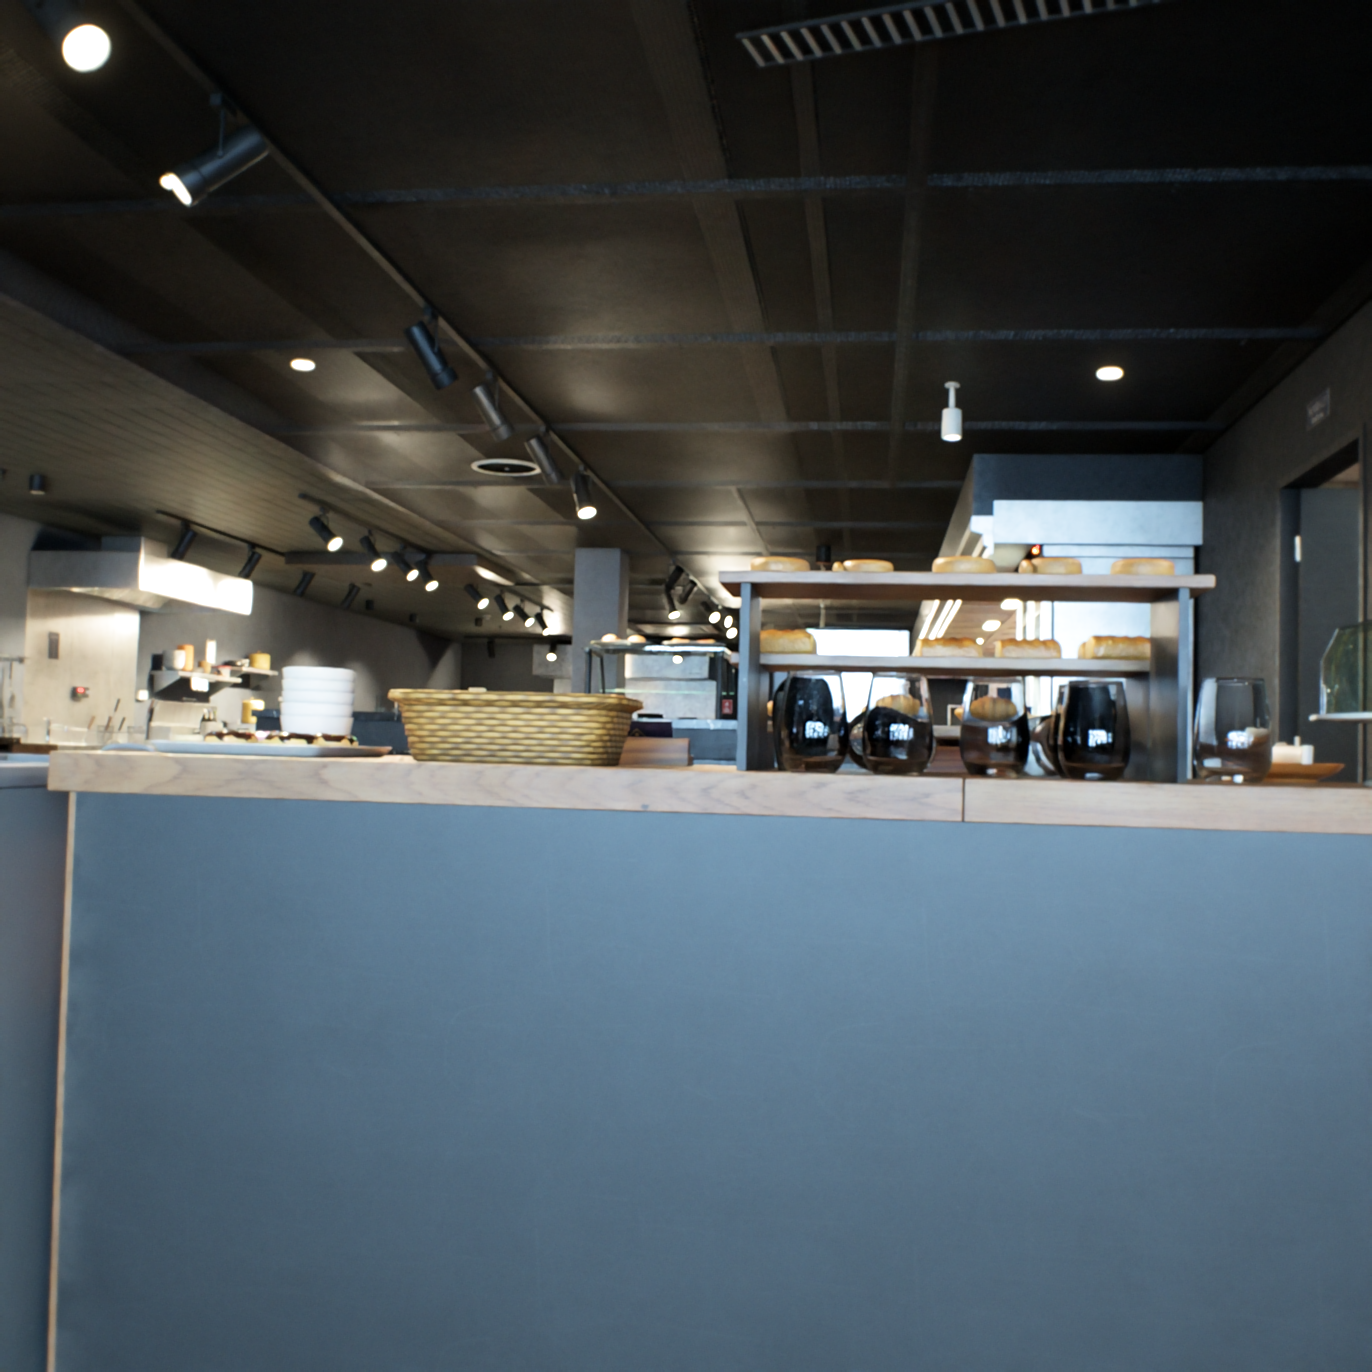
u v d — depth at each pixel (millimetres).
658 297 5353
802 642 1929
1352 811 1527
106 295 5482
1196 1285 1526
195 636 12864
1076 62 3121
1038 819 1573
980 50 3402
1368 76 3128
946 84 3250
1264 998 1532
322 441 7920
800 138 3561
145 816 1722
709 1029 1614
